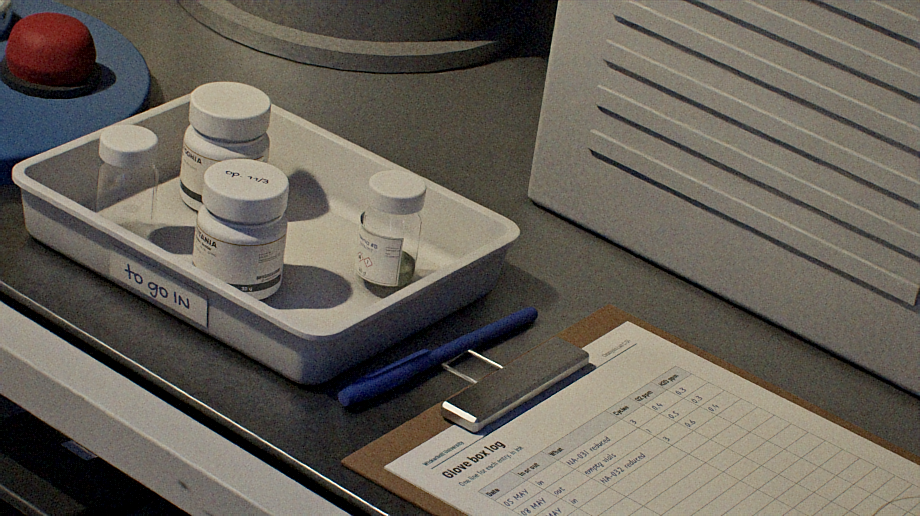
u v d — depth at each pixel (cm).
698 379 139.9
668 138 146.6
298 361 133.8
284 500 127.2
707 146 145.0
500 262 144.2
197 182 147.6
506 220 144.9
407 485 128.1
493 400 133.8
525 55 173.4
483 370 138.7
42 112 153.6
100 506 139.8
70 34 155.2
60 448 144.4
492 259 143.2
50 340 136.9
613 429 134.6
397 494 127.6
